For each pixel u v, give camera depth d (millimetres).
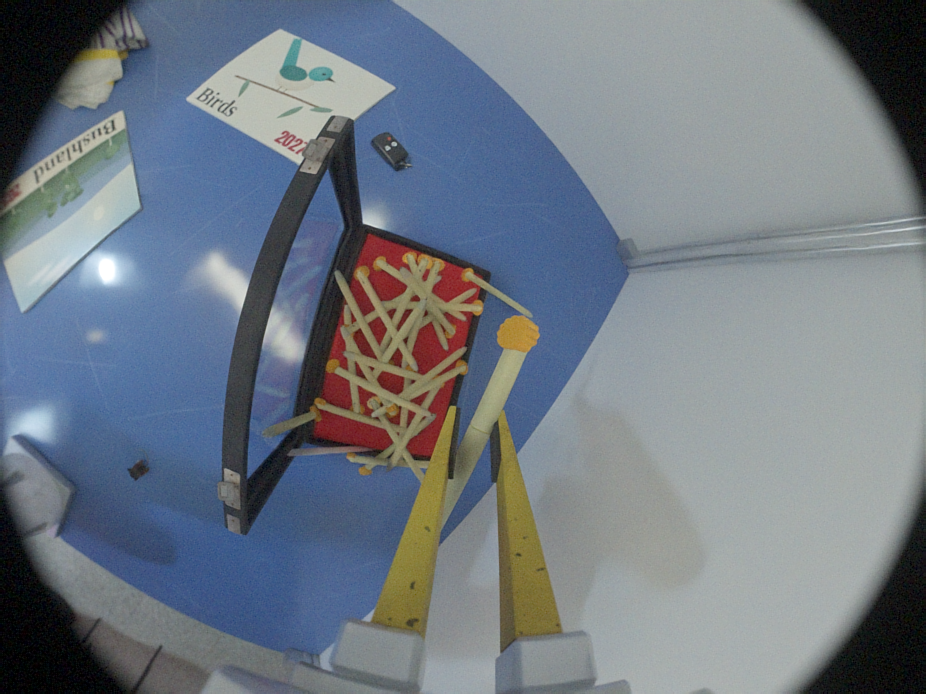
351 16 271
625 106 314
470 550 389
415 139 369
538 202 474
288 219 134
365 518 379
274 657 793
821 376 150
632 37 198
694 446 259
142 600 475
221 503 278
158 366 235
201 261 258
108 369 188
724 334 311
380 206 360
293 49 243
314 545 343
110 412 189
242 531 126
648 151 358
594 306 550
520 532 60
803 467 129
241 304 292
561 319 510
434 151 384
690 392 311
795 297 220
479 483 462
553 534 321
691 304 399
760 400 213
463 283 405
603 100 330
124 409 203
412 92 354
